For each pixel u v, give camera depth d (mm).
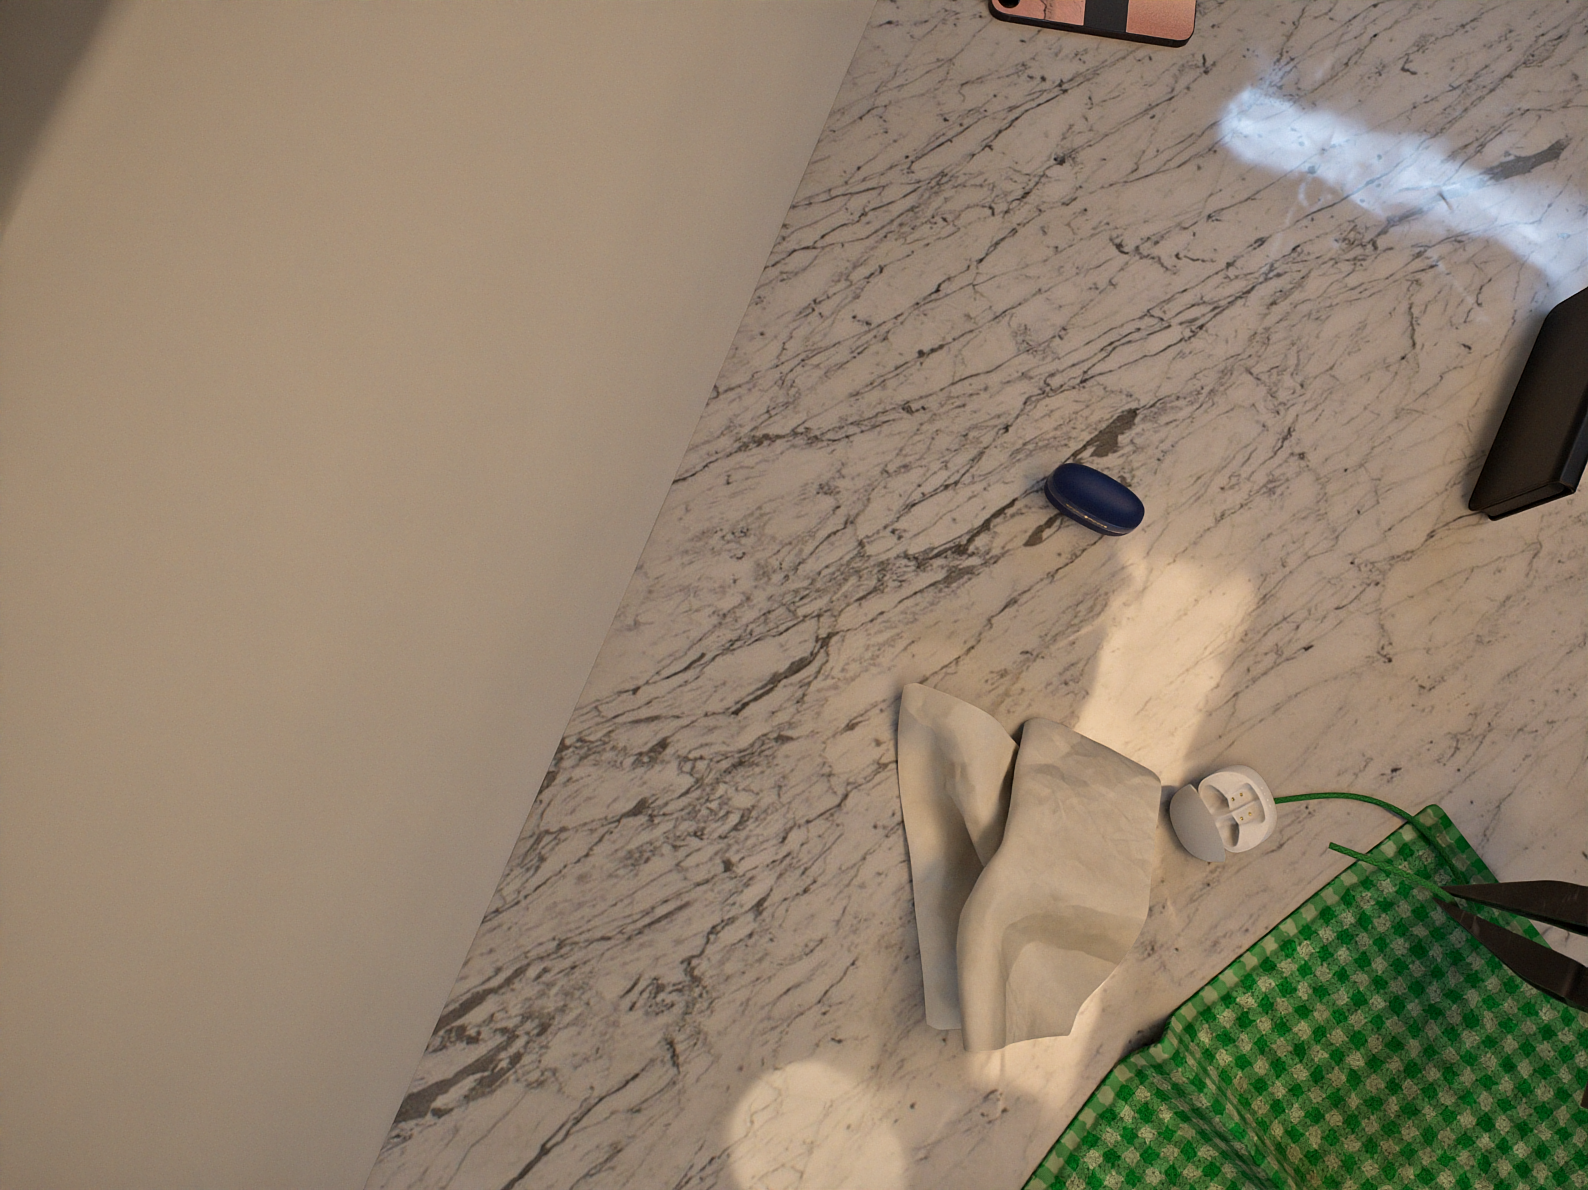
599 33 324
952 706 738
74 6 90
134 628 213
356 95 215
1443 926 780
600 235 398
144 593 211
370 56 215
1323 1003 765
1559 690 818
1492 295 862
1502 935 657
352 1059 530
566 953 734
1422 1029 768
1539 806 803
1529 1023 775
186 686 240
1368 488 830
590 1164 716
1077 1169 736
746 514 789
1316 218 860
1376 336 849
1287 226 857
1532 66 895
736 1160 723
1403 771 799
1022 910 702
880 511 797
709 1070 730
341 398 256
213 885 295
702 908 745
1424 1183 753
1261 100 872
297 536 261
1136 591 803
